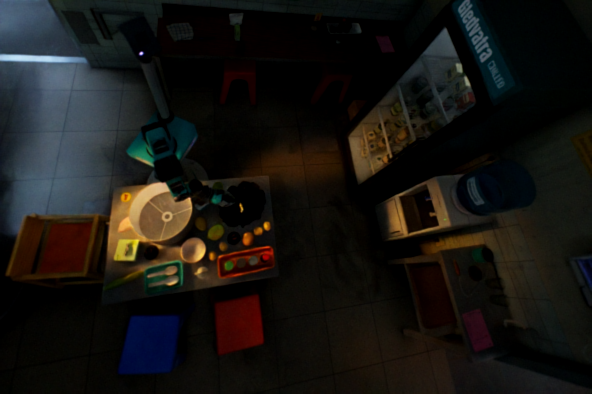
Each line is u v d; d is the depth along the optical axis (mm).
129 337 1673
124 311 2082
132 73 2846
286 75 3235
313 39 2514
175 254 1665
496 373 2447
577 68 1295
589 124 1444
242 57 2281
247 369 2099
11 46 2696
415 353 2377
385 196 2893
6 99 2496
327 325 2322
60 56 2759
